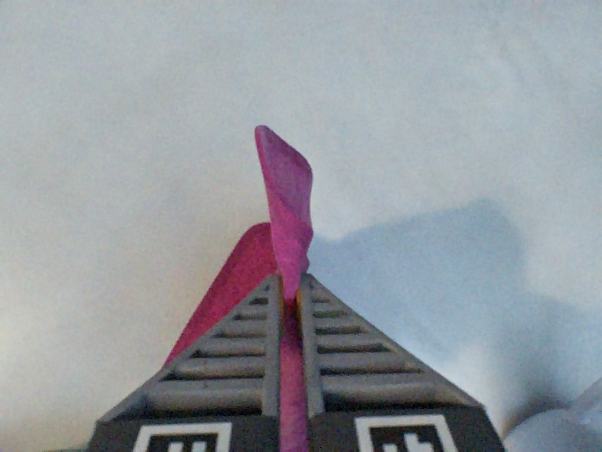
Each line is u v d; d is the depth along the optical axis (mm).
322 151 324
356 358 113
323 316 135
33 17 320
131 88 318
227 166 314
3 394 274
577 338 317
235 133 319
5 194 295
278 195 135
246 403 105
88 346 283
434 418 94
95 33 322
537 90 351
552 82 354
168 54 325
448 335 308
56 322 284
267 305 136
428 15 354
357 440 90
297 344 157
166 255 299
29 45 316
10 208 294
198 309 292
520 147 341
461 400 99
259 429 93
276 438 92
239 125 321
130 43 324
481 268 320
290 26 339
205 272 299
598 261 330
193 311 294
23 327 282
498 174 335
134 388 282
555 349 314
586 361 315
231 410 106
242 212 309
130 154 309
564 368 312
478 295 316
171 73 323
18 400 274
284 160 169
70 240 294
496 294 317
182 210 305
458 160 333
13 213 294
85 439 274
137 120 314
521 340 313
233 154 316
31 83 311
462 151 335
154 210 303
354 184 321
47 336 282
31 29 318
